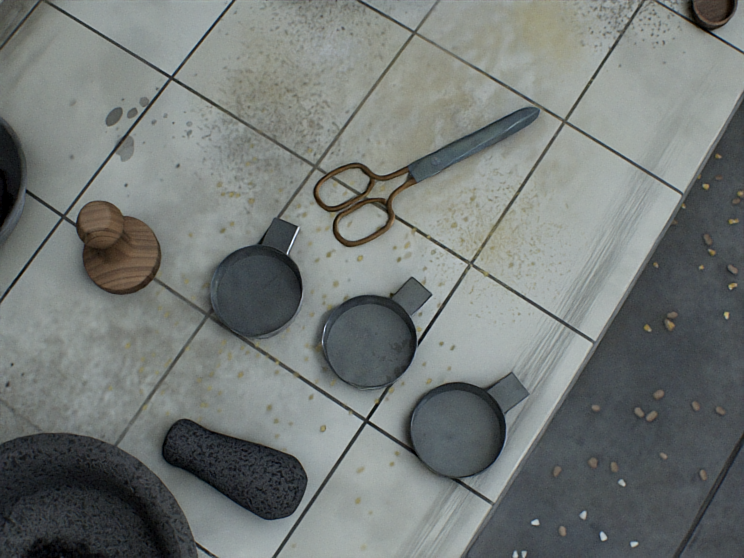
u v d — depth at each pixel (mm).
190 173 869
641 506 1638
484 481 800
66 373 823
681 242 1757
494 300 839
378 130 879
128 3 914
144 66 897
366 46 901
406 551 786
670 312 1724
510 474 802
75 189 866
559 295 840
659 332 1715
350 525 791
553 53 899
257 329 831
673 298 1731
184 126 881
